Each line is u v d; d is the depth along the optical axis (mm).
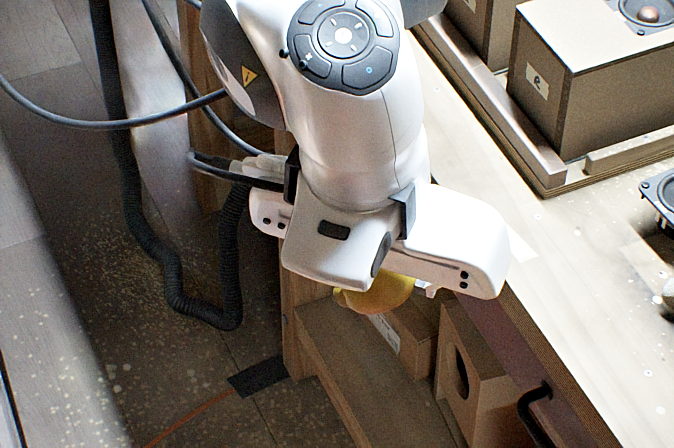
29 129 2627
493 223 1021
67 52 2776
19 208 2489
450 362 1874
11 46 2787
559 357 1163
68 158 2576
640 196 1287
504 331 1329
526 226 1261
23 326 2309
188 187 2527
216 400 2209
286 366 2244
